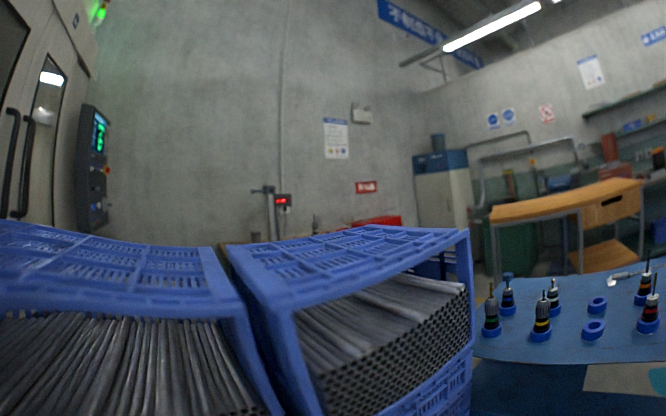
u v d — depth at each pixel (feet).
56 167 1.230
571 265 5.589
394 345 0.799
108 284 0.345
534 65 8.897
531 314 1.501
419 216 9.592
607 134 5.864
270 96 7.063
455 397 0.840
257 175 6.044
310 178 7.141
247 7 7.265
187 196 4.545
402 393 0.662
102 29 3.628
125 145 3.731
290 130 7.200
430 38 15.429
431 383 0.828
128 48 4.234
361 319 1.024
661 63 5.002
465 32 8.239
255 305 0.853
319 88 8.446
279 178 6.461
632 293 0.945
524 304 1.731
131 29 4.349
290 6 8.560
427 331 0.959
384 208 8.725
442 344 0.998
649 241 3.605
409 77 12.432
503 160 9.232
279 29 7.958
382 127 10.008
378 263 1.022
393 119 10.621
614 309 0.916
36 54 0.802
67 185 1.548
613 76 6.489
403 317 1.018
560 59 8.118
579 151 7.088
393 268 0.962
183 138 4.924
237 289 1.051
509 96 9.524
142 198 3.678
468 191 9.639
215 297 0.607
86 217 1.539
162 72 4.892
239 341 0.560
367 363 0.694
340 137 8.412
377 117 9.987
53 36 1.088
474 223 8.837
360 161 8.692
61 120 1.473
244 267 0.910
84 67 2.300
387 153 9.745
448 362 0.938
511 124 9.253
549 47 8.499
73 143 1.944
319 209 6.978
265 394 0.413
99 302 0.218
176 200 4.308
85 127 1.975
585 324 0.908
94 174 2.074
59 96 1.452
